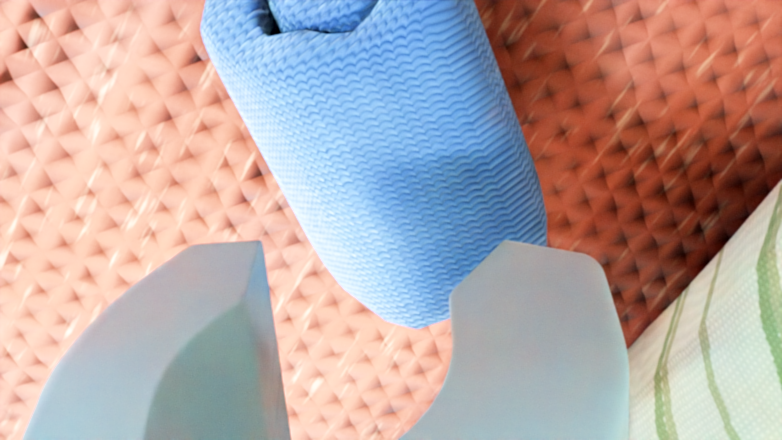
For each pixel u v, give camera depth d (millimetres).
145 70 380
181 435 236
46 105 383
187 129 395
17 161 394
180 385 235
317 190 347
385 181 341
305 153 337
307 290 443
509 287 248
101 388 226
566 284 250
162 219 415
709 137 424
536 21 388
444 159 340
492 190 352
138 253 423
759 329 351
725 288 367
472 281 250
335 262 376
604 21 391
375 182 341
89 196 406
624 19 391
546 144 417
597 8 388
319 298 446
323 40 323
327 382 472
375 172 339
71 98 383
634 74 405
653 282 462
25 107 383
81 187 403
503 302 243
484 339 232
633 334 478
